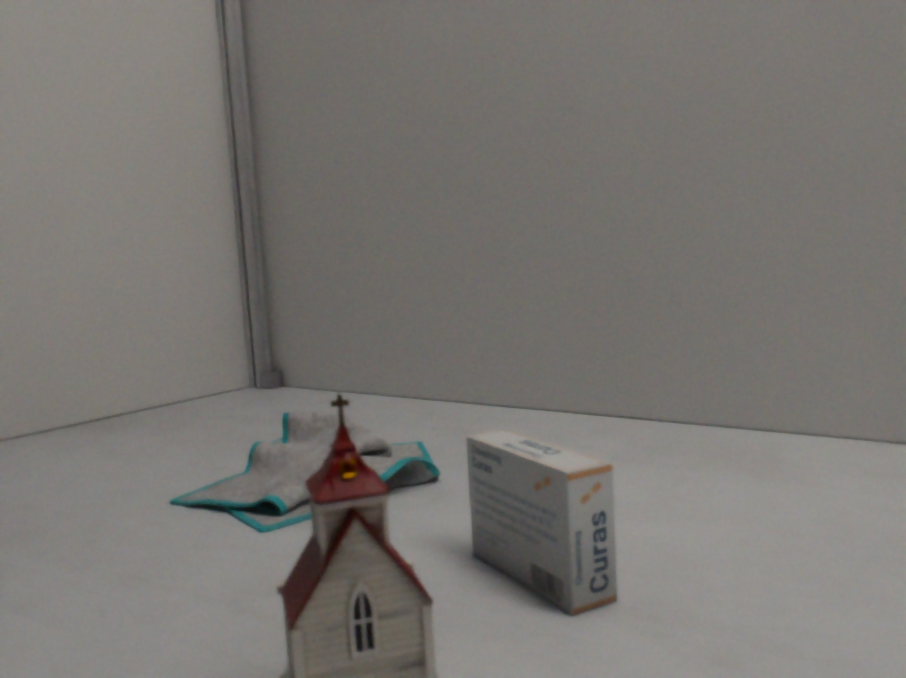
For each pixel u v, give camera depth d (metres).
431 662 0.255
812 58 0.550
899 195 0.529
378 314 0.835
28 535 0.465
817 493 0.455
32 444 0.709
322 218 0.869
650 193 0.635
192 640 0.323
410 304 0.806
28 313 0.748
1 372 0.730
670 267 0.633
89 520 0.485
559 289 0.698
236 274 0.934
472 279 0.754
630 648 0.297
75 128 0.779
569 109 0.669
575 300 0.689
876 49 0.526
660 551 0.385
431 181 0.769
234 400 0.869
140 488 0.548
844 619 0.309
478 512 0.385
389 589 0.249
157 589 0.376
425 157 0.770
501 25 0.699
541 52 0.678
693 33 0.598
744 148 0.586
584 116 0.662
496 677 0.282
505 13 0.695
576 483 0.320
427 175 0.772
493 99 0.714
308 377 0.916
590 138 0.661
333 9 0.819
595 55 0.649
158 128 0.850
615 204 0.655
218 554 0.416
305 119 0.865
